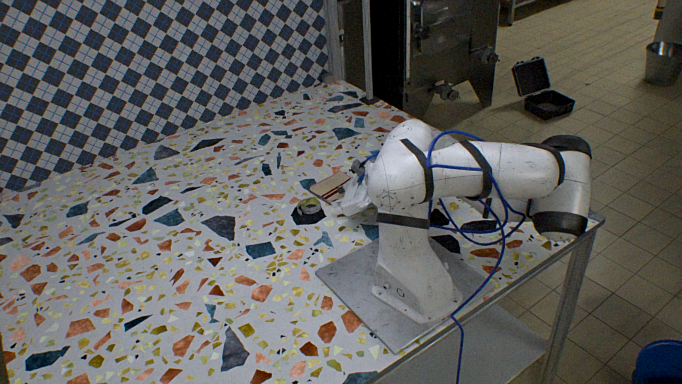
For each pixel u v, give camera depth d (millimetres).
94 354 1170
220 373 1109
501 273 1290
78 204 1659
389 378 1743
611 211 2718
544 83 3772
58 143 1766
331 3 2094
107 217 1591
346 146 1836
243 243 1450
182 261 1406
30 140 1709
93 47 1694
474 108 3748
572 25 5001
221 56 1968
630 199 2787
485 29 3343
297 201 1592
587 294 2274
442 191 1022
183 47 1868
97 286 1349
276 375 1096
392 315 1193
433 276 1172
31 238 1532
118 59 1757
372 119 1985
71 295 1328
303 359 1124
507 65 4326
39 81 1646
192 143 1930
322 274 1316
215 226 1520
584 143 1041
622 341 2063
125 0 1687
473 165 992
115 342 1195
